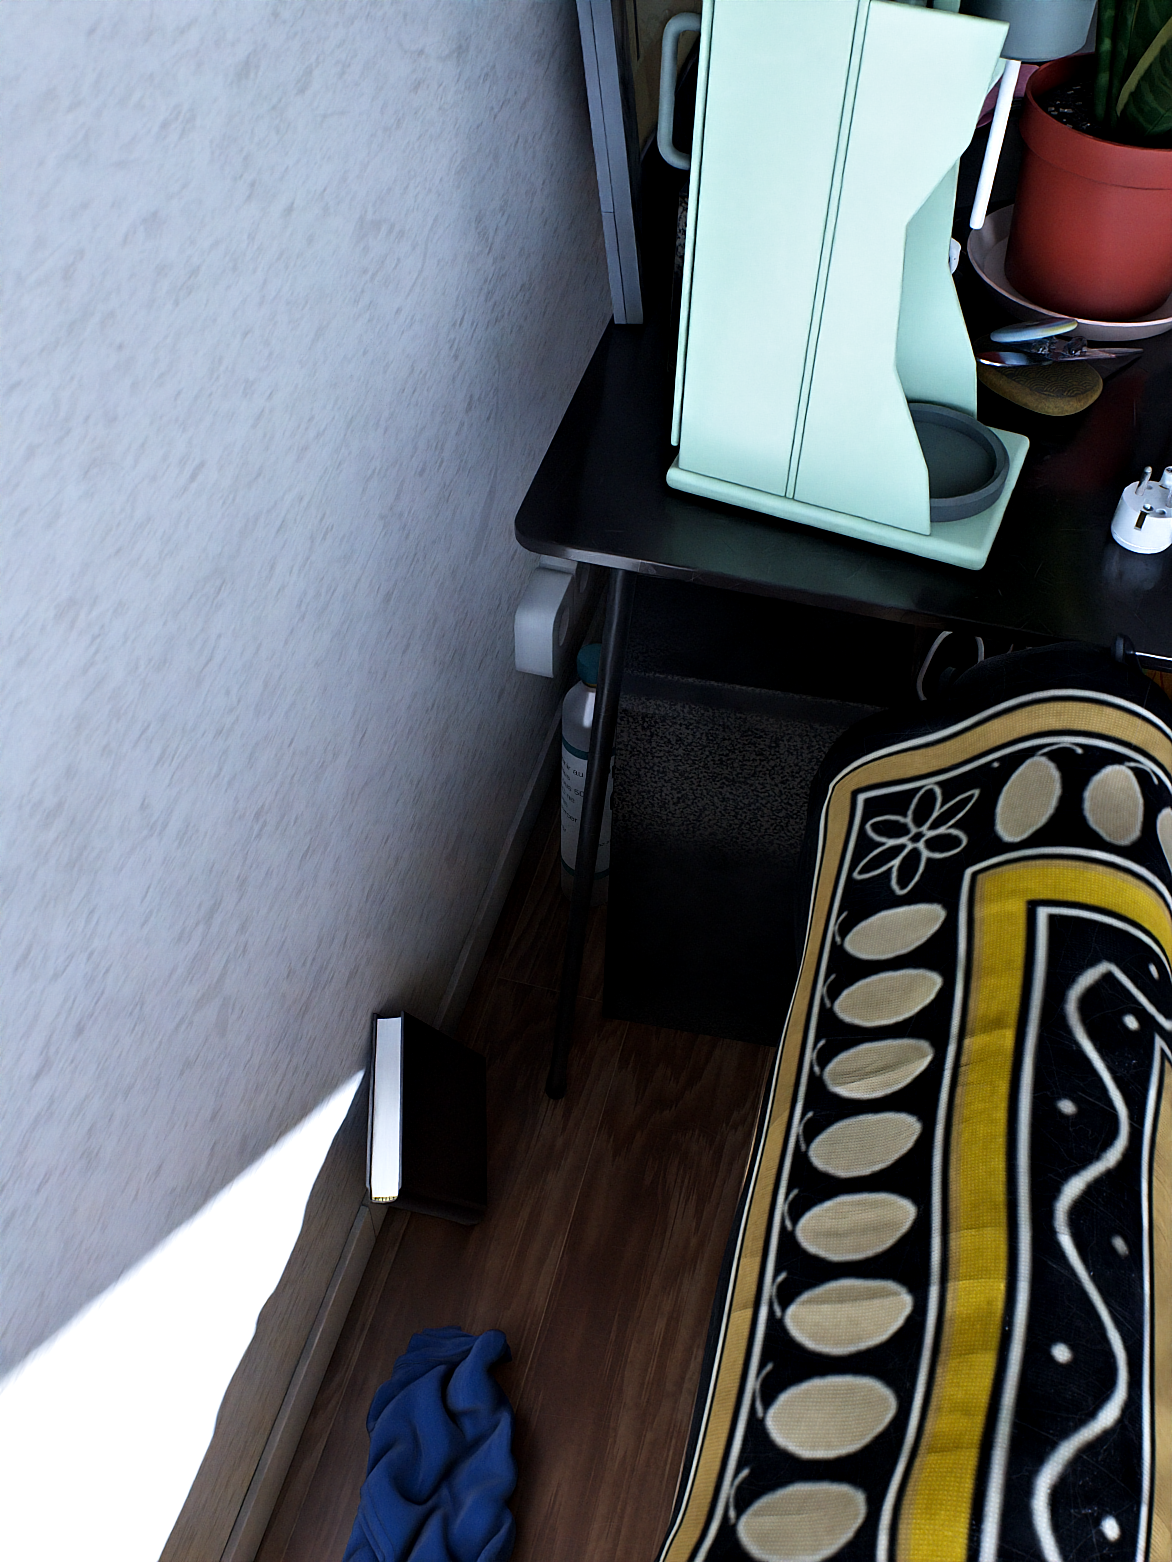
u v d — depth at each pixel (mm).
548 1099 1421
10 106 499
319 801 953
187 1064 829
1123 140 965
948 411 914
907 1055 617
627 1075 1440
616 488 908
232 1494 1087
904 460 824
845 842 737
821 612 1148
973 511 864
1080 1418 486
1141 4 873
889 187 718
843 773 776
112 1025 725
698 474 890
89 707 637
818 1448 523
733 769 1170
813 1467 520
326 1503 1178
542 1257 1316
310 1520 1170
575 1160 1379
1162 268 1008
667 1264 1314
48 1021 660
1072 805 663
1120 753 687
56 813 628
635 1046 1462
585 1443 1212
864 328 777
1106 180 949
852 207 733
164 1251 854
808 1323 559
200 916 803
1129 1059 580
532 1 1039
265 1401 1120
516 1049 1457
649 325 1031
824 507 869
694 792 1200
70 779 634
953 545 850
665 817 1231
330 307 802
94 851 669
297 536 824
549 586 1404
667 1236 1331
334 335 816
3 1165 647
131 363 611
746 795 1190
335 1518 1171
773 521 889
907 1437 499
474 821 1396
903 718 768
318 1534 1163
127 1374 838
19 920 617
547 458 927
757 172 740
